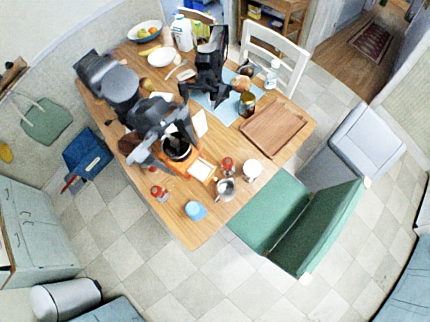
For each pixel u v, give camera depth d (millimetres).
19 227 867
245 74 887
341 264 1178
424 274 707
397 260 1082
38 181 1375
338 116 1658
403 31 2467
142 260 1326
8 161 936
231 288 1212
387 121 1525
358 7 2112
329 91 1778
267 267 1249
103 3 855
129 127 821
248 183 736
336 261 1195
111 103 277
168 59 1030
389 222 1230
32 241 920
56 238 1208
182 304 1183
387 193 1329
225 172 739
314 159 1107
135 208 1485
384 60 1990
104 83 251
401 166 1400
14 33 540
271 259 710
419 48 766
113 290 1232
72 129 1395
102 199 1532
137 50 1115
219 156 785
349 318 977
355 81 1825
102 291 1226
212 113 862
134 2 1002
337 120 1642
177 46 1082
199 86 578
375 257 1143
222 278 1246
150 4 1098
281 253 664
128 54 1110
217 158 783
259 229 914
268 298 1156
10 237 729
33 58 753
